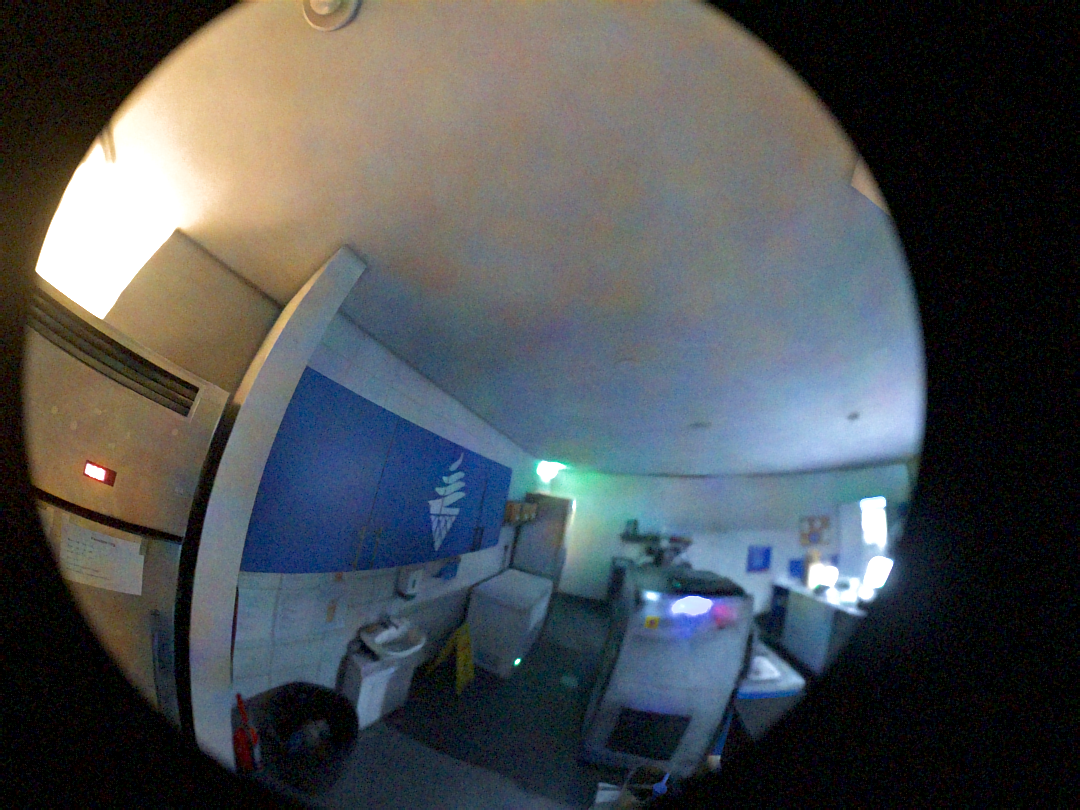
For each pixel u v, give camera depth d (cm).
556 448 292.1
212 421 40.2
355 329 119.8
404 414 149.1
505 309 89.1
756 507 229.7
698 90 13.9
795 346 49.2
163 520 25.6
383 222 61.6
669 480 345.7
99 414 16.1
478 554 217.7
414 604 138.5
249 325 99.5
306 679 60.9
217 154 32.4
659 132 24.6
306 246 72.5
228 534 37.6
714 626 57.7
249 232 64.8
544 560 262.0
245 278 93.4
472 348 120.7
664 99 18.6
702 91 13.7
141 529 20.7
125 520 17.5
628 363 98.9
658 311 67.7
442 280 81.7
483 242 63.7
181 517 29.6
